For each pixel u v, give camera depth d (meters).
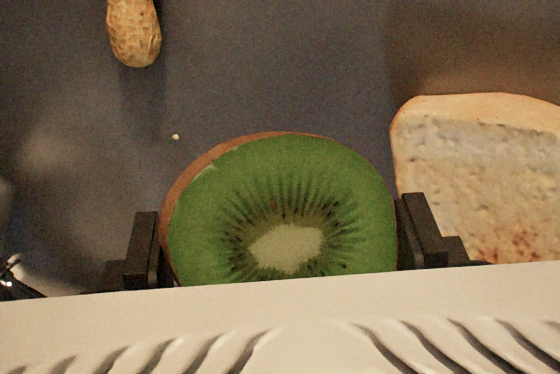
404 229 0.271
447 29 0.316
